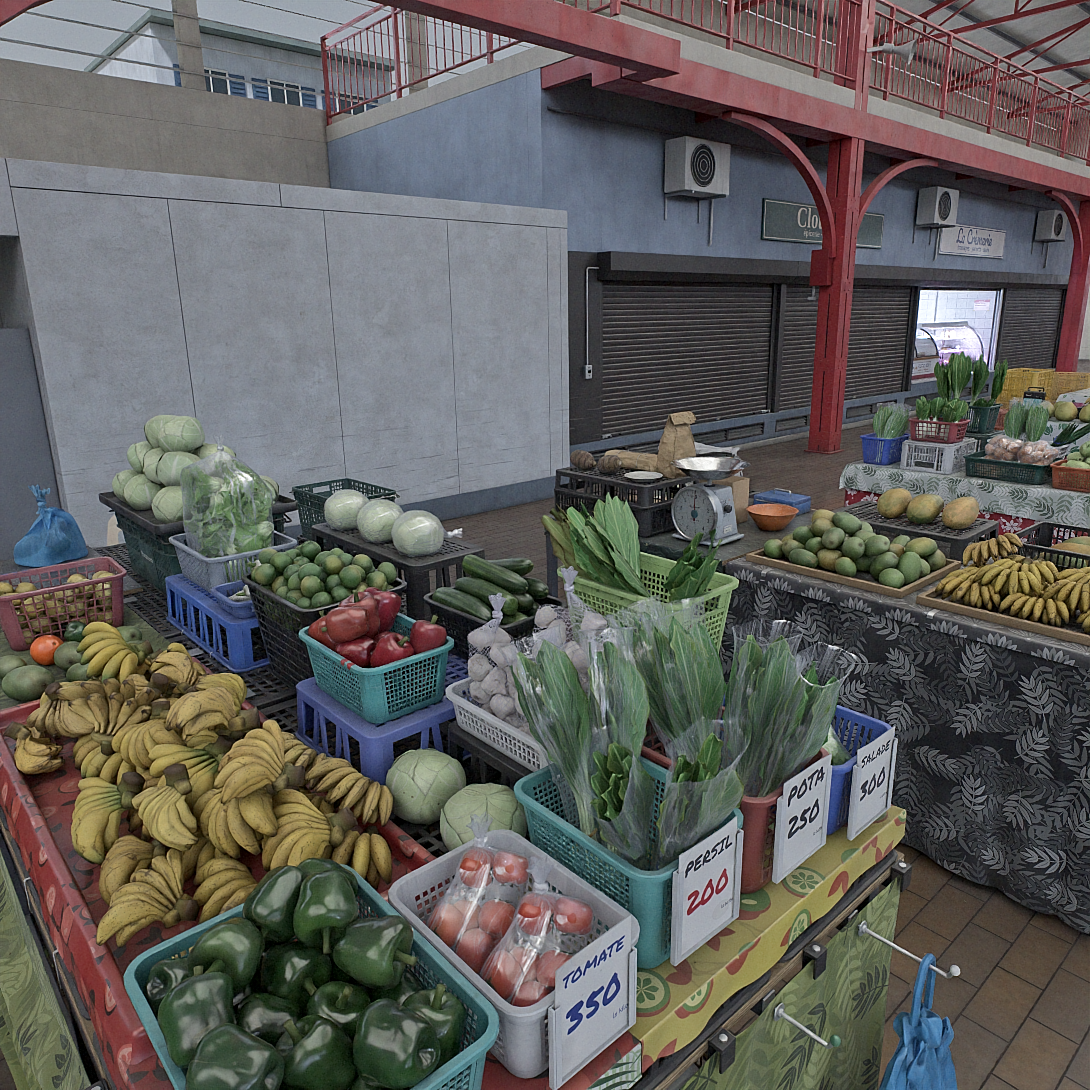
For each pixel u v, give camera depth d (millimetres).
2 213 4908
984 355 16654
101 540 5617
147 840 1369
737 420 10917
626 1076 996
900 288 13402
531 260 7647
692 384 10292
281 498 2819
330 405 6565
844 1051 1437
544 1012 905
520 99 8011
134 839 1301
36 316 5121
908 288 13585
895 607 2655
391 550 2249
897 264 13015
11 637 2212
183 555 2375
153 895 1155
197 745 1476
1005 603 2513
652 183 9021
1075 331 16413
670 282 9642
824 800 1265
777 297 11092
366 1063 789
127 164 9375
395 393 6943
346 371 6602
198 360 5821
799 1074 1321
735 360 10782
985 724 2509
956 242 14193
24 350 5280
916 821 2762
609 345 9168
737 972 1139
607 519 1739
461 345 7301
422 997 878
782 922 1203
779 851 1191
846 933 1341
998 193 15030
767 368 11300
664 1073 1062
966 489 4582
